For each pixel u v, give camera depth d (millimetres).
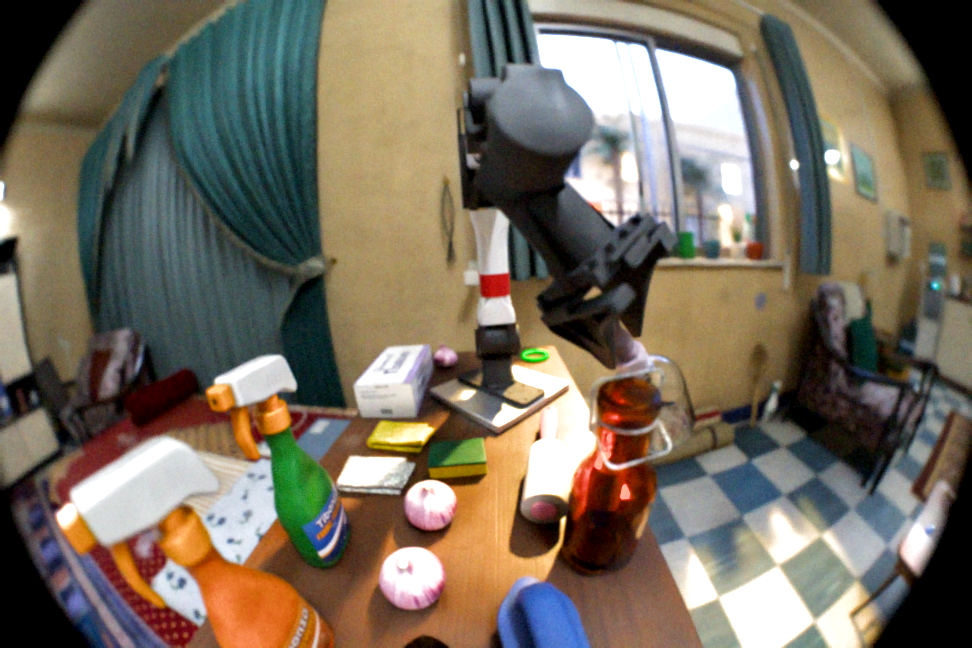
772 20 568
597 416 203
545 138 132
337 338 1357
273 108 899
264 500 516
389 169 1169
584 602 180
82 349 1227
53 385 703
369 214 1218
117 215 1141
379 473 366
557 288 222
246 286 1224
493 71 976
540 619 122
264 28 786
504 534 275
